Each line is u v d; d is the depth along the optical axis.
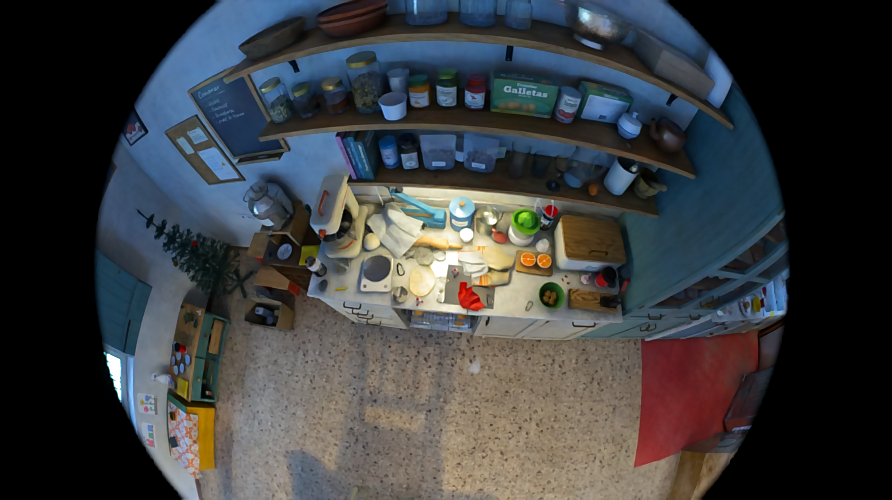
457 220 1.380
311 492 1.599
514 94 0.712
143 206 1.266
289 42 0.533
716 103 0.434
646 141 0.753
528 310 1.295
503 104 0.753
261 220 1.389
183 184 1.418
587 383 1.932
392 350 2.110
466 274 1.376
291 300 2.293
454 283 1.365
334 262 1.433
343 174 1.370
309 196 1.577
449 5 0.559
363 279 1.368
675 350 1.957
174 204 1.658
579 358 2.021
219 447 1.677
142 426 0.939
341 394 1.968
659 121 0.677
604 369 1.966
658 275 1.006
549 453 1.726
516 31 0.499
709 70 0.367
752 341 1.811
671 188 0.902
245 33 0.552
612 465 1.609
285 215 1.470
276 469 1.662
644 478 1.487
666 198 0.945
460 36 0.492
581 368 1.987
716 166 0.593
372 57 0.634
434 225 1.460
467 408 1.915
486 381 1.993
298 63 0.741
